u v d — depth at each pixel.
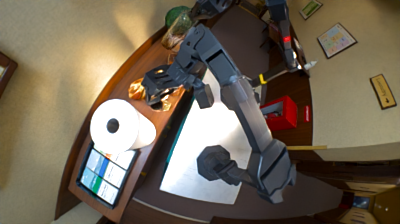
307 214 1.576
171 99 0.553
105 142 0.201
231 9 2.553
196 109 0.618
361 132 0.299
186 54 0.174
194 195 0.501
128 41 0.400
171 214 1.037
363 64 0.303
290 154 1.086
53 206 0.164
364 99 0.308
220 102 0.668
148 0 0.321
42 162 0.150
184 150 0.549
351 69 0.436
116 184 0.373
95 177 0.348
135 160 0.440
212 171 0.479
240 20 2.447
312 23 1.011
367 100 0.281
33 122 0.116
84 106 0.330
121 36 0.341
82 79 0.269
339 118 0.520
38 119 0.133
